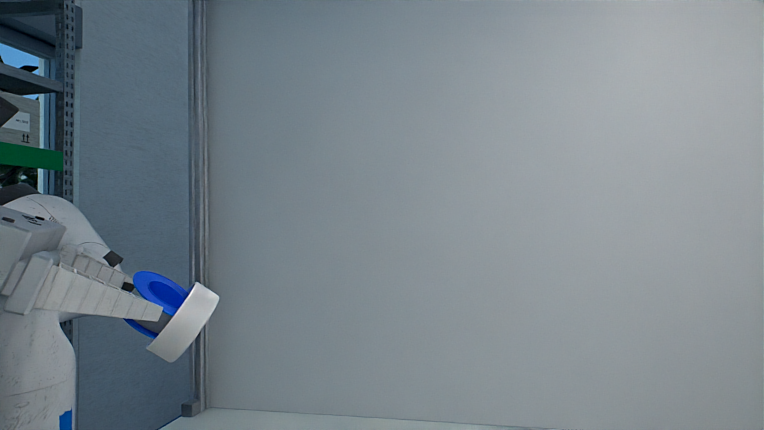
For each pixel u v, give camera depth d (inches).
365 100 39.05
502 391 35.76
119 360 97.78
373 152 38.72
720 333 32.73
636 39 34.68
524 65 36.36
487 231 36.45
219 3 42.40
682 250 33.47
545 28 36.13
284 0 41.01
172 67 117.45
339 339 38.72
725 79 33.28
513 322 35.78
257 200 40.83
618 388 34.02
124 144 101.27
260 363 40.15
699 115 33.56
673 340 33.36
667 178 33.87
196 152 40.96
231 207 41.34
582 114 35.30
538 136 35.92
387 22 38.90
